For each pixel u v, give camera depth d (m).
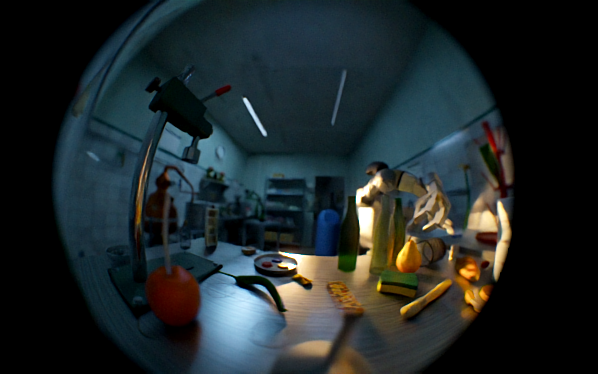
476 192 0.293
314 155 3.782
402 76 0.856
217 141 2.529
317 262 0.375
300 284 0.243
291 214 3.620
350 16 0.446
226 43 0.813
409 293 0.127
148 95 0.844
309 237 3.438
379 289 0.174
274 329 0.113
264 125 2.607
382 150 1.760
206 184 2.186
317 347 0.063
